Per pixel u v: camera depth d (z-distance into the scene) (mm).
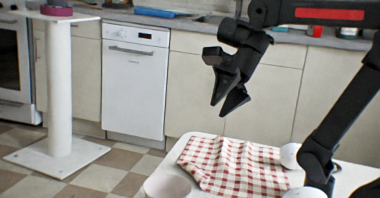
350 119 769
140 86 2491
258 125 2343
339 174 994
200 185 876
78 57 2576
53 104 2338
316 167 812
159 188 814
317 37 2110
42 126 2899
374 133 2165
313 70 2162
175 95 2448
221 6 2781
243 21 847
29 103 2749
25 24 2578
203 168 955
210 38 2280
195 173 896
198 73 2362
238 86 863
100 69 2553
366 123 2162
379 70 747
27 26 2614
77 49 2561
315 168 813
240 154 1038
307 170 824
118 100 2568
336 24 744
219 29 873
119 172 2353
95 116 2666
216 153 1031
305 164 823
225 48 2270
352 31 2090
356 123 2177
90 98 2638
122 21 2408
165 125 2529
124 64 2481
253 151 1068
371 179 987
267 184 911
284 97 2250
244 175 935
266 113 2307
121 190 2173
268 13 805
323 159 810
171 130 2526
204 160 995
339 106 774
